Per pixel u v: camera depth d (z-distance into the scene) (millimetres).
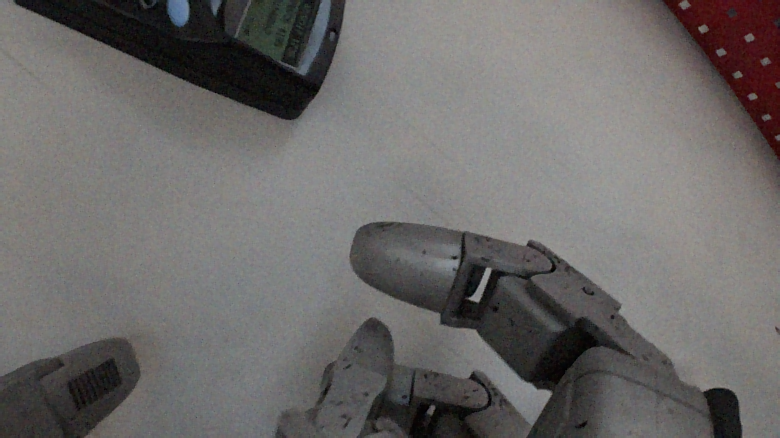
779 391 434
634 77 416
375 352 135
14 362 167
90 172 197
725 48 491
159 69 221
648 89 424
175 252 206
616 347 111
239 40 201
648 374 98
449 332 260
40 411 117
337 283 238
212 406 198
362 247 143
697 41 504
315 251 236
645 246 362
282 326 220
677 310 365
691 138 443
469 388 169
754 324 429
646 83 425
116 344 156
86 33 205
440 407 167
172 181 213
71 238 187
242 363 208
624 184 367
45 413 118
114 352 154
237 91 225
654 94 427
